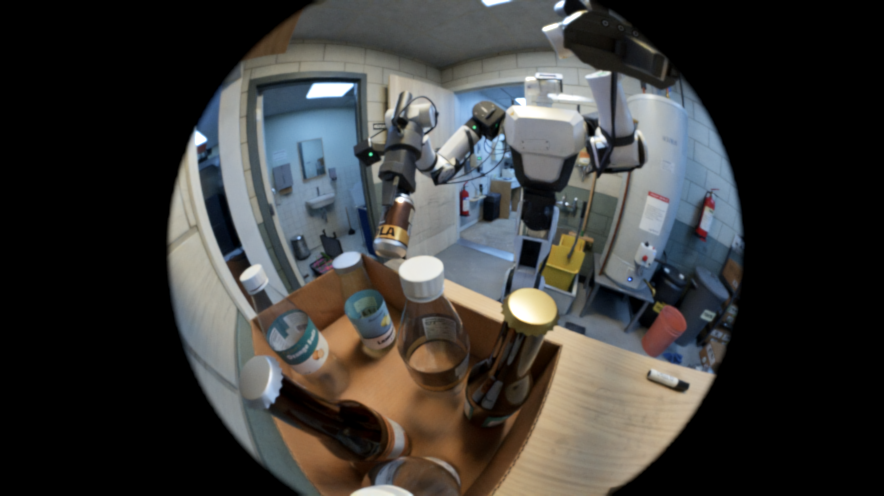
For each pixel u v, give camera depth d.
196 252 0.096
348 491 0.051
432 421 0.187
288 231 2.179
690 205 0.696
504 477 0.065
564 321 1.342
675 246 0.923
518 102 2.629
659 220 0.698
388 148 0.346
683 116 0.294
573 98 1.046
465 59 1.340
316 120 1.918
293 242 2.119
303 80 0.660
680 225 0.834
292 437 0.071
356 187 2.854
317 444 0.096
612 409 0.152
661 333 0.736
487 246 2.530
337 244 1.887
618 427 0.120
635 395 0.153
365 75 0.997
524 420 0.136
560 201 1.590
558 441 0.139
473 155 2.571
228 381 0.069
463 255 2.342
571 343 0.288
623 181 0.920
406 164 0.342
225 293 0.172
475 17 0.611
